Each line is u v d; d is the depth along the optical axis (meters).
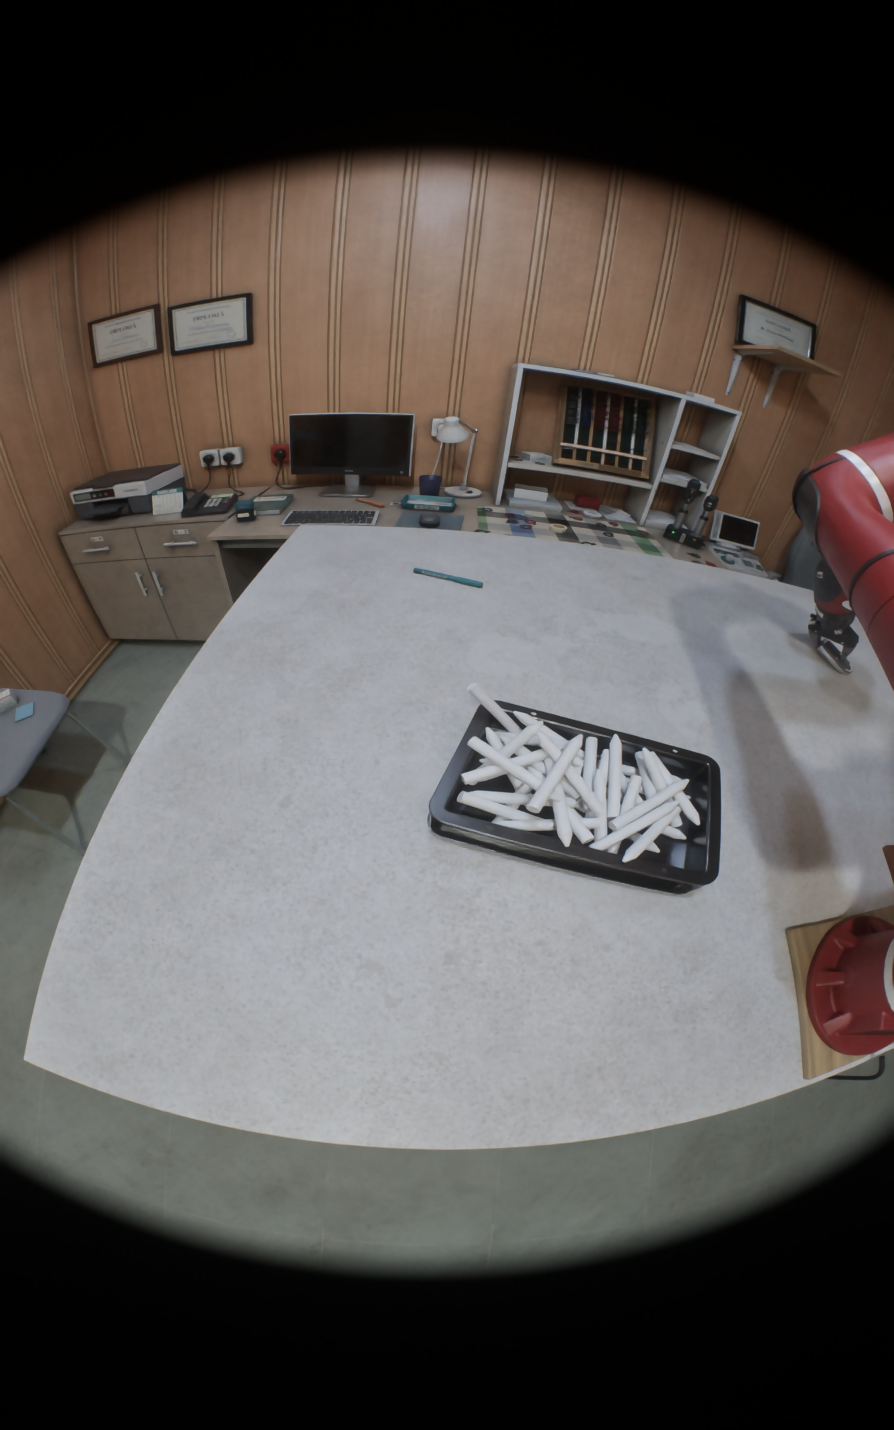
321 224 0.643
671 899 0.409
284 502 1.370
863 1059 0.225
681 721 0.607
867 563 0.224
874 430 1.026
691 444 1.334
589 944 0.375
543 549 1.008
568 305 0.919
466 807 0.473
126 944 0.335
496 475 1.481
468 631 0.730
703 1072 0.259
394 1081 0.269
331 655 0.666
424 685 0.628
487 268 0.817
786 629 0.855
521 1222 0.418
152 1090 0.227
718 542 1.585
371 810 0.479
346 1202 0.468
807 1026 0.270
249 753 0.524
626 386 1.121
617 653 0.716
